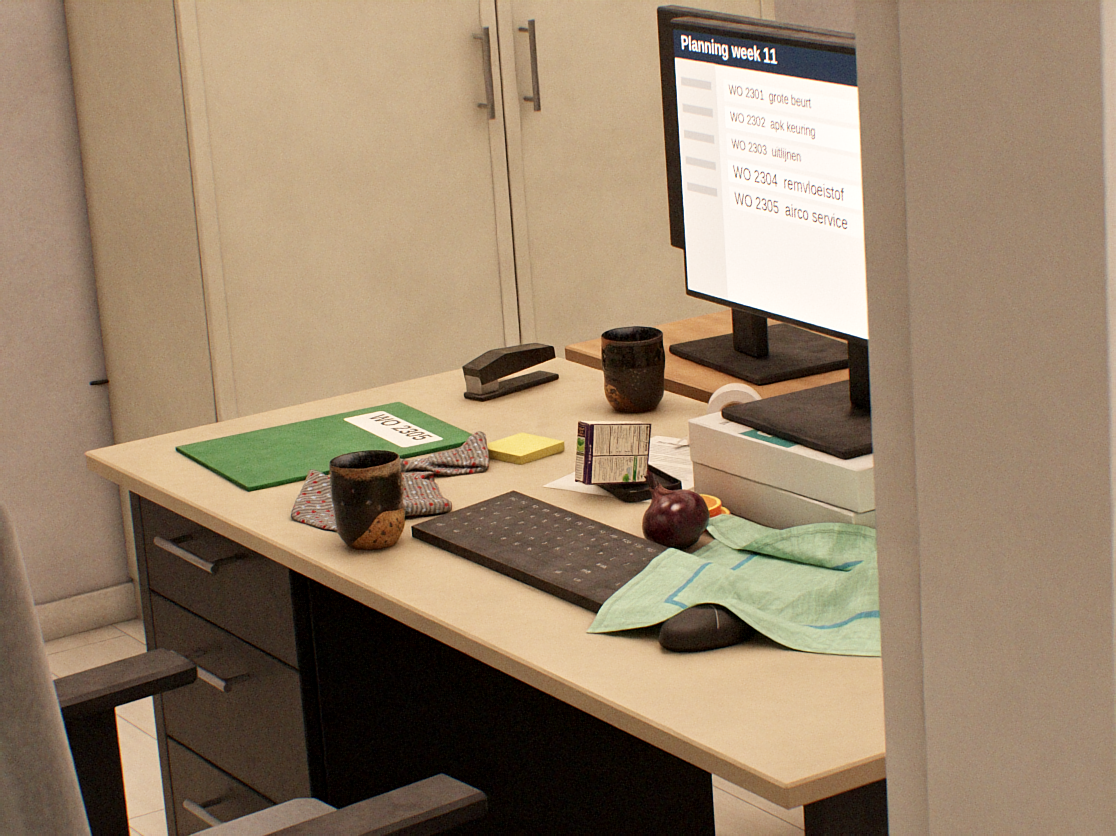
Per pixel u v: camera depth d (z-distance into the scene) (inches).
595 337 209.18
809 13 237.04
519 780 144.35
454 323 202.47
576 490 135.78
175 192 192.77
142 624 212.37
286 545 130.73
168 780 153.20
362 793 139.49
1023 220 61.77
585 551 124.35
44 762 99.03
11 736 98.58
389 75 196.01
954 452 65.33
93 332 208.11
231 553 140.24
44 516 208.76
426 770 141.23
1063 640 63.44
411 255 199.58
